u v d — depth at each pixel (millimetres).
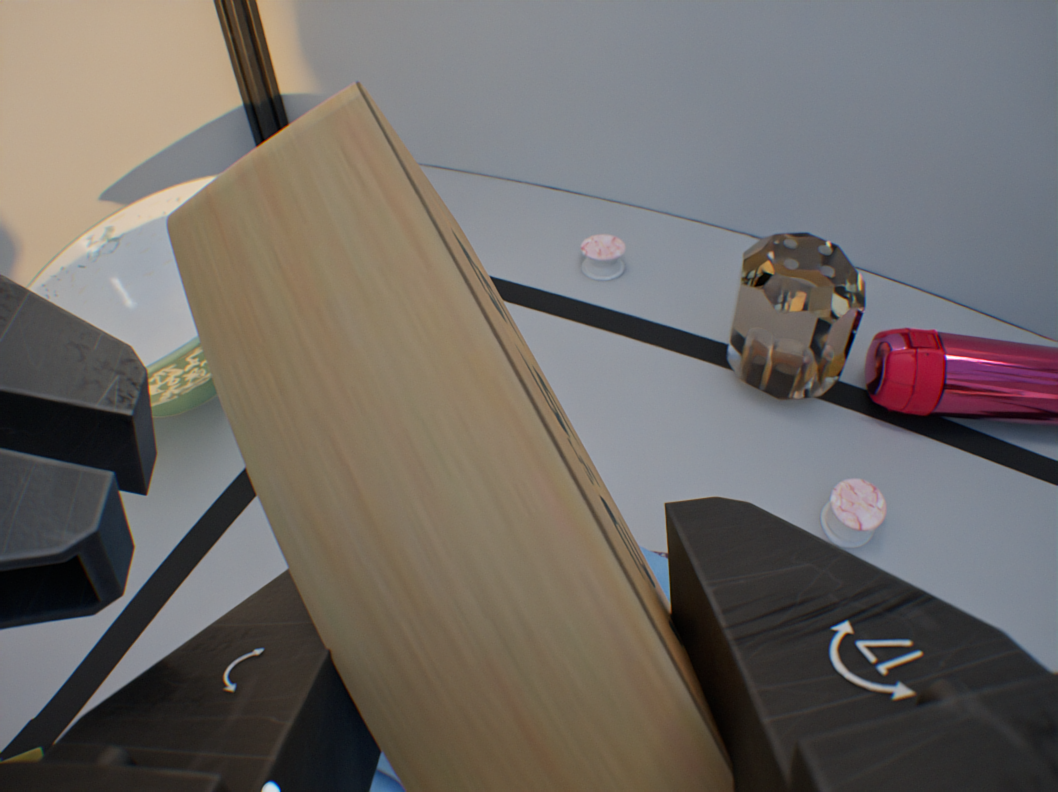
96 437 94
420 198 90
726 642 73
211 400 509
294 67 727
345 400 87
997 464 399
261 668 79
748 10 443
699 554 95
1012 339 484
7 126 496
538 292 565
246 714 68
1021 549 350
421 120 703
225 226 96
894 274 543
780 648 68
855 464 416
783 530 98
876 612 70
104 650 357
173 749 61
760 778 57
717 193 591
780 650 68
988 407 392
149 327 550
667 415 460
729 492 412
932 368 393
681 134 564
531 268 589
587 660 76
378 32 634
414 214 89
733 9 449
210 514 431
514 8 545
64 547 73
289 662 80
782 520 101
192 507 436
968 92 390
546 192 682
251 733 65
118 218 547
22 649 356
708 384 477
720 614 78
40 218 563
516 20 554
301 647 84
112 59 566
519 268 591
